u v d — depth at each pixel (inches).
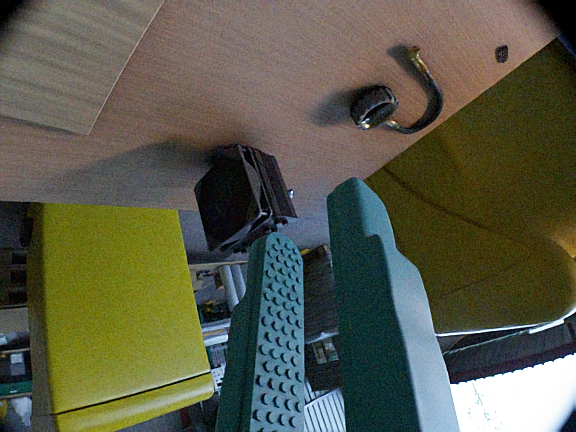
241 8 10.92
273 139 19.03
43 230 52.52
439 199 32.55
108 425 46.18
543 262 19.71
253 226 16.10
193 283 111.18
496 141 29.91
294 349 3.60
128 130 14.67
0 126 11.60
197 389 61.06
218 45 12.10
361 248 2.76
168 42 11.26
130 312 58.36
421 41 14.95
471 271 29.44
